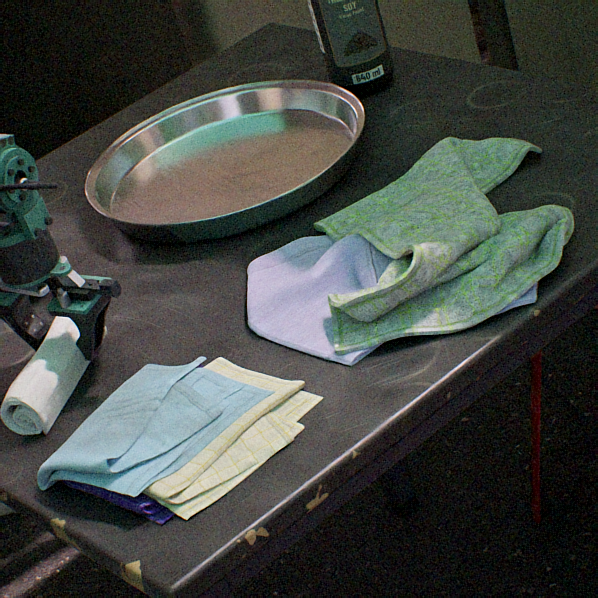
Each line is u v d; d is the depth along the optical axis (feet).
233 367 4.848
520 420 8.418
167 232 5.571
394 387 4.605
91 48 10.357
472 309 4.747
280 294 5.042
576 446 8.133
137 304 5.353
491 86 5.994
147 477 4.409
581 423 8.264
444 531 7.865
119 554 4.307
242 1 10.823
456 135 5.750
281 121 6.177
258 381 4.754
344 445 4.444
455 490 8.094
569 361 8.726
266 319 5.007
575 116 5.640
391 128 5.923
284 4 10.443
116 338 5.211
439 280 4.851
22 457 4.794
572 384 8.554
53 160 6.444
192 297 5.299
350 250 5.120
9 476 4.731
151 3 10.575
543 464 8.085
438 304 4.827
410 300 4.860
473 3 10.771
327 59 6.153
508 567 7.547
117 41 10.472
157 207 5.858
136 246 5.683
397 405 4.532
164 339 5.131
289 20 10.496
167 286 5.399
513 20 9.053
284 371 4.812
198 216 5.722
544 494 7.899
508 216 5.079
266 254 5.319
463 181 5.244
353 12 6.005
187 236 5.560
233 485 4.416
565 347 8.838
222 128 6.260
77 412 4.916
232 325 5.096
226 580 4.399
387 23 9.872
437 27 9.608
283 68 6.604
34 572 8.417
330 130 6.009
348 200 5.564
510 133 5.660
